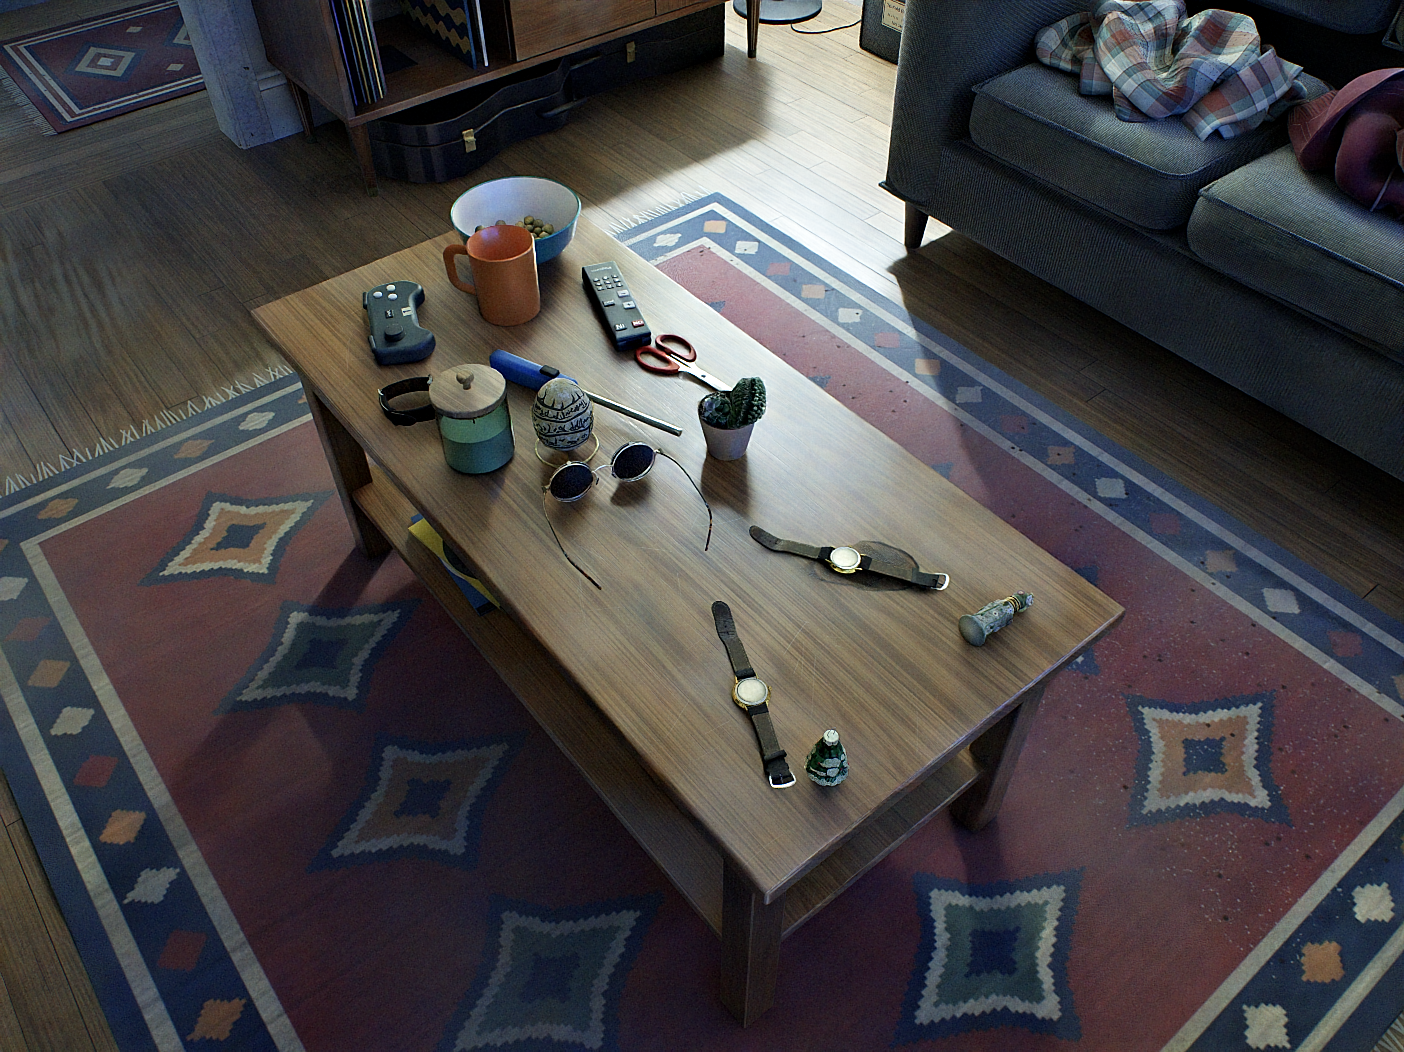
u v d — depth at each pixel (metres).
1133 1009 1.217
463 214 1.470
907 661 1.020
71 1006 1.234
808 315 2.100
